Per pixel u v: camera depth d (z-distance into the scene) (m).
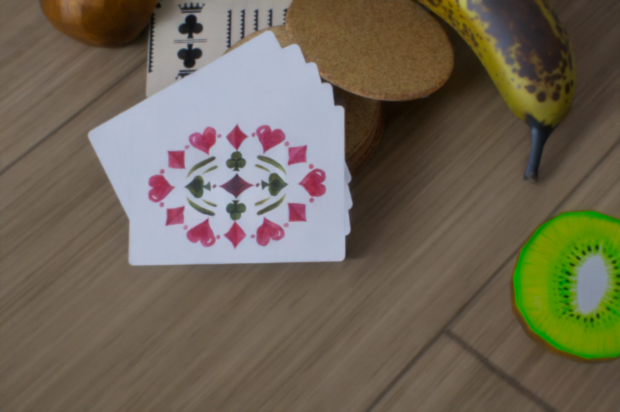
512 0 0.456
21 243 0.452
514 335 0.423
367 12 0.481
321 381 0.414
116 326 0.429
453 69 0.497
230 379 0.415
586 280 0.395
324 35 0.462
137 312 0.432
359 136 0.450
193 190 0.446
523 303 0.394
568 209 0.454
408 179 0.464
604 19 0.512
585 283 0.395
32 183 0.468
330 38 0.462
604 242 0.399
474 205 0.456
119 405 0.411
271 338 0.425
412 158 0.470
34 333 0.428
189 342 0.425
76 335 0.427
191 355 0.421
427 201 0.458
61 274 0.443
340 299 0.433
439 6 0.468
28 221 0.457
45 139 0.481
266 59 0.452
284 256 0.435
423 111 0.484
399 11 0.488
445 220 0.452
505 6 0.455
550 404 0.407
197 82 0.455
